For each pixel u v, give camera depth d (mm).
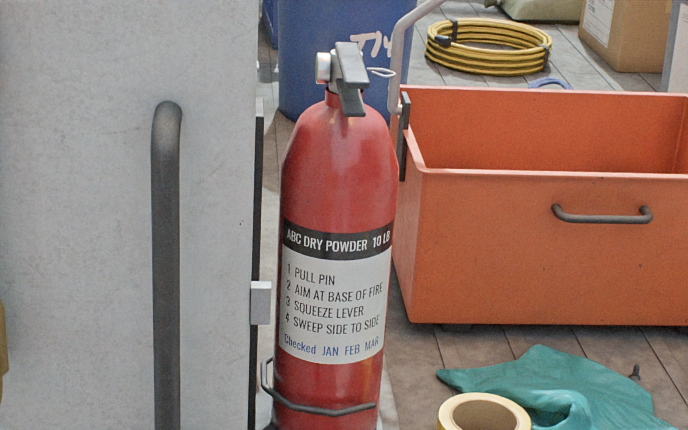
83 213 1003
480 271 1519
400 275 1634
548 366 1480
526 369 1466
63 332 1052
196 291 1045
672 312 1572
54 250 1016
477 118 1786
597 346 1555
